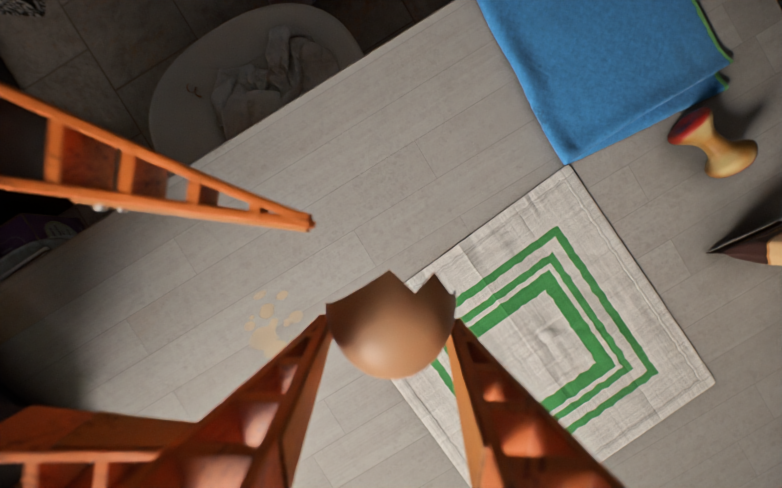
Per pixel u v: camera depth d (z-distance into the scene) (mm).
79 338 340
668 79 329
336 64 612
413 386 343
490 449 69
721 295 343
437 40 331
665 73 329
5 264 753
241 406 82
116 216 336
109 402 343
